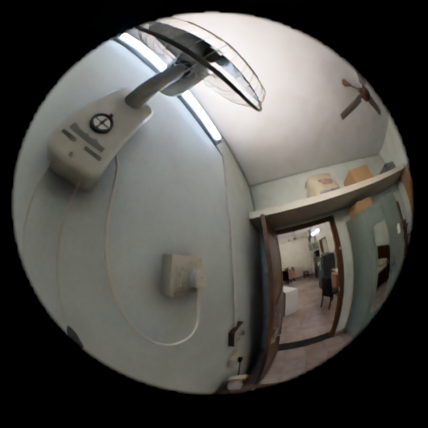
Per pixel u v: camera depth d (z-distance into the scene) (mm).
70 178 86
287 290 2173
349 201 972
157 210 263
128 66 157
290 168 1679
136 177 227
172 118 406
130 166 216
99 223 138
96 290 90
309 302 1926
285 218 1317
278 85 635
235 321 395
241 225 915
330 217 1228
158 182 286
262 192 1962
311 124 939
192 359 123
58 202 76
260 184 2044
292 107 821
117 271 139
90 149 93
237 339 300
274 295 607
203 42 78
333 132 915
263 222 862
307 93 605
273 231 1190
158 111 329
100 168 109
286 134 1153
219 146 978
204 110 932
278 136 1198
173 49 56
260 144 1336
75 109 72
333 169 1417
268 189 1930
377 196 716
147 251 208
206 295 317
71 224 93
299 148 1308
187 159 443
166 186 309
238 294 538
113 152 129
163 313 171
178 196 345
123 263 155
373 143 607
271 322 475
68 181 90
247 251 904
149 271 194
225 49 360
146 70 257
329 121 800
